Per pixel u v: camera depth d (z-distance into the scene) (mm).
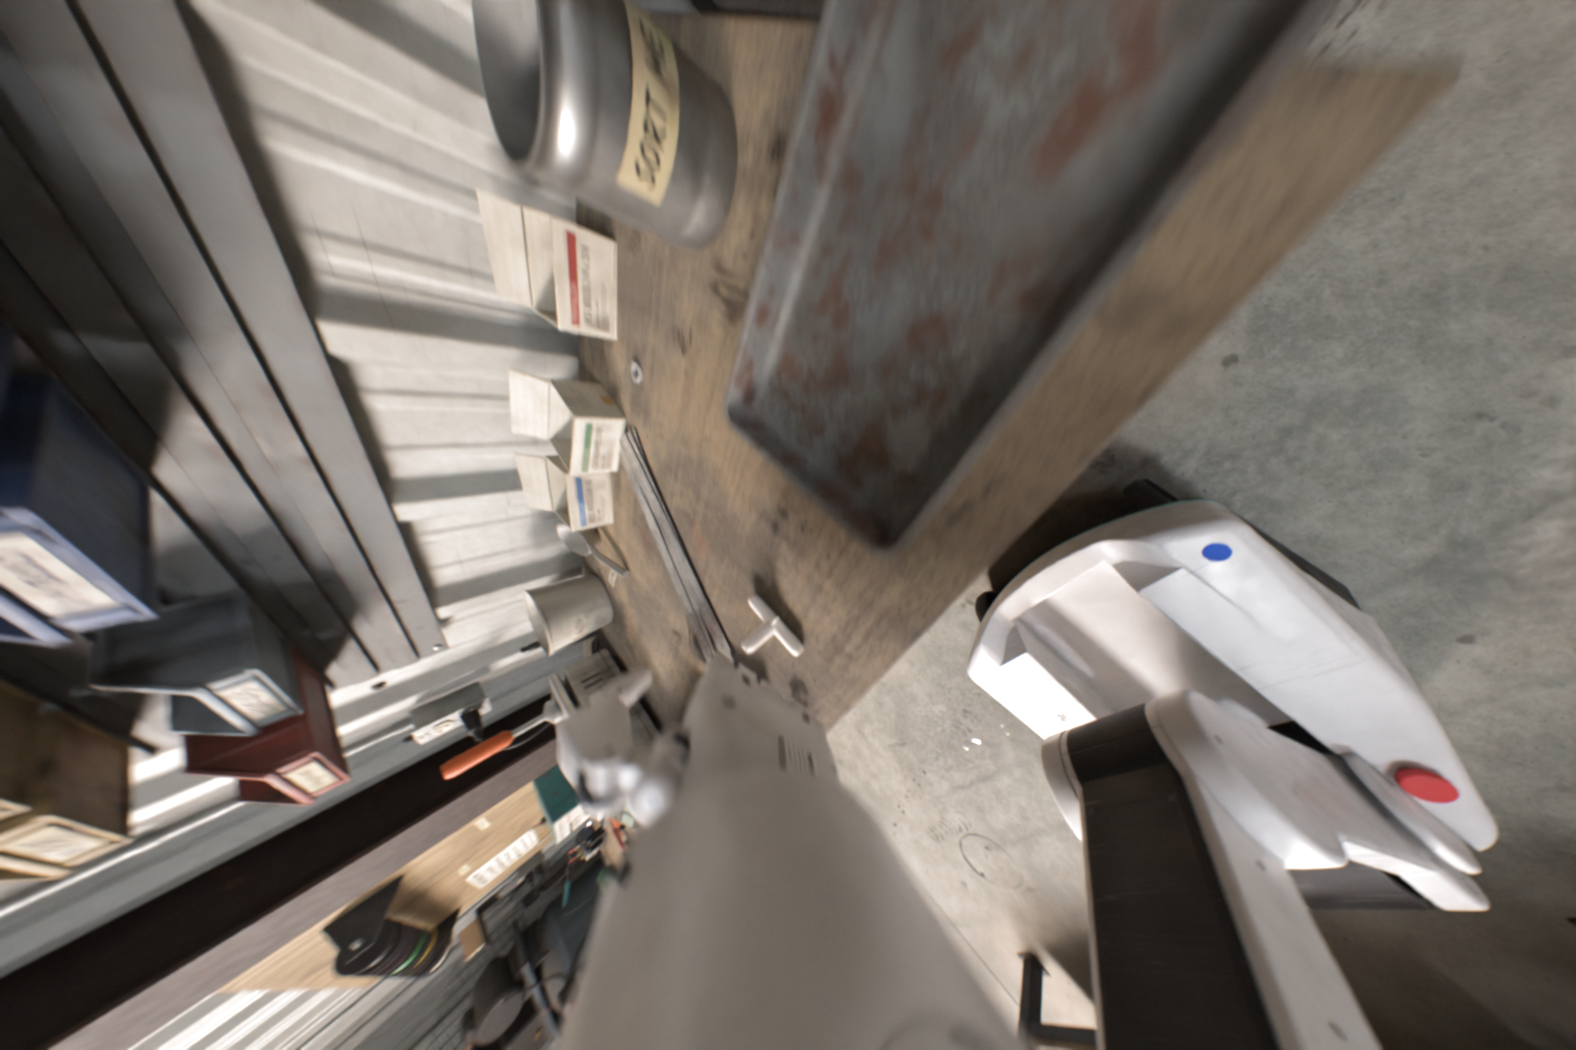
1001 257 159
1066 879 1142
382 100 284
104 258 239
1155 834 316
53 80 199
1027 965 1297
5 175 204
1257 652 487
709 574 398
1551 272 474
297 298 301
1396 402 568
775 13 308
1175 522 529
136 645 321
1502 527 540
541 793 1078
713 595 404
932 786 1404
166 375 276
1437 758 415
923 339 189
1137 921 279
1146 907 281
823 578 285
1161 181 123
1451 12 472
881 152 179
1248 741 374
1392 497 593
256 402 314
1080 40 128
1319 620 445
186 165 240
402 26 276
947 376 186
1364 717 442
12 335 225
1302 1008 208
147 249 243
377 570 468
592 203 221
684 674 517
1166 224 128
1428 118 498
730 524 348
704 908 51
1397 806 399
